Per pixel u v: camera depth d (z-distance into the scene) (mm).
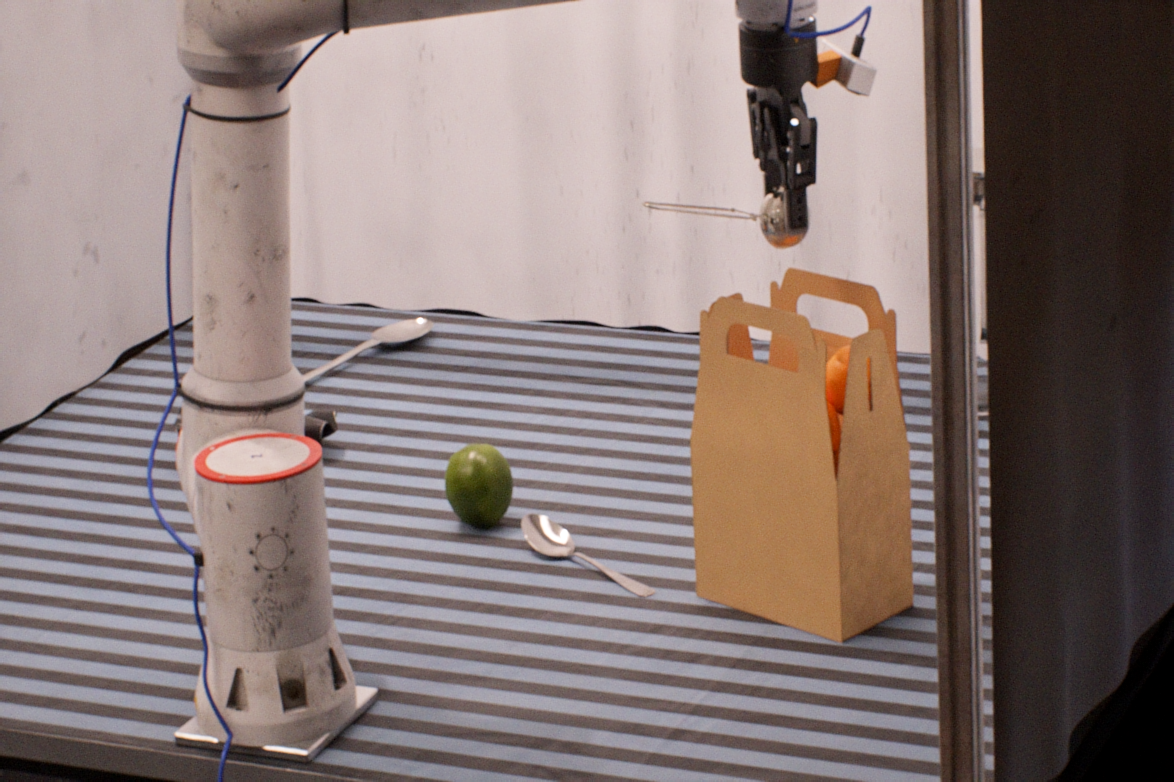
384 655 3372
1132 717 4171
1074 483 3075
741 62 3299
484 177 4270
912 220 4052
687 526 3633
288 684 3172
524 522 3601
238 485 3126
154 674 3364
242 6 3058
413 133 4299
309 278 4422
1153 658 3422
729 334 3430
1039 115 2876
